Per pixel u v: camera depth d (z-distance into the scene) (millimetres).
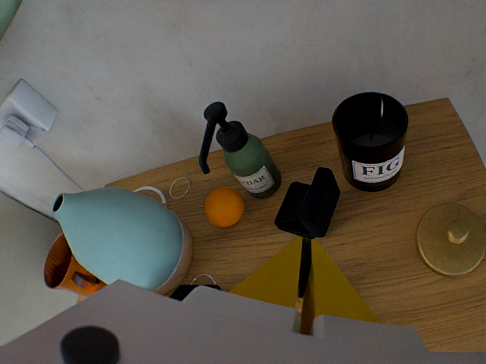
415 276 228
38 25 209
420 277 225
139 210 273
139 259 263
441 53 245
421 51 249
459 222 201
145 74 293
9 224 542
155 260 276
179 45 261
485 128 343
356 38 248
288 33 250
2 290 479
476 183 237
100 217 239
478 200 229
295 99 331
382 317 223
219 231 346
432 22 214
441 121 289
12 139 278
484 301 184
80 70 276
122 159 444
